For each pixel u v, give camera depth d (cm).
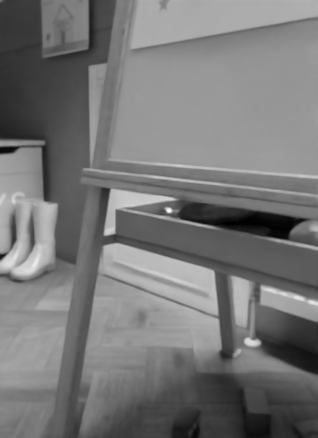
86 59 159.0
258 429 79.4
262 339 115.8
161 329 120.9
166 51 63.9
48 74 177.2
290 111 49.6
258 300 118.1
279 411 85.9
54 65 173.5
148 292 148.2
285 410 86.3
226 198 50.2
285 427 81.3
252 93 53.3
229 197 50.0
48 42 169.5
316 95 47.7
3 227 175.3
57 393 74.1
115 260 158.1
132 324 123.7
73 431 79.5
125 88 69.5
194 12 60.5
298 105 49.0
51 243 166.9
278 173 49.6
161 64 64.4
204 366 102.1
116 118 70.4
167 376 97.7
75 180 173.0
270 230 56.4
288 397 90.5
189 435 73.6
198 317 129.0
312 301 95.9
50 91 177.7
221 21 57.1
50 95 178.0
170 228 63.4
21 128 197.4
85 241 72.3
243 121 53.8
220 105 56.4
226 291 100.5
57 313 130.5
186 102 60.4
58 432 73.0
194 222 62.9
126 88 69.3
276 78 51.2
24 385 93.6
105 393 91.1
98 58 154.3
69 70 167.0
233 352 105.7
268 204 46.5
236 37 55.6
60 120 175.2
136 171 65.3
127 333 118.2
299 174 48.2
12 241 178.7
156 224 65.3
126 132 68.5
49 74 176.7
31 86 187.2
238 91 54.7
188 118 60.0
